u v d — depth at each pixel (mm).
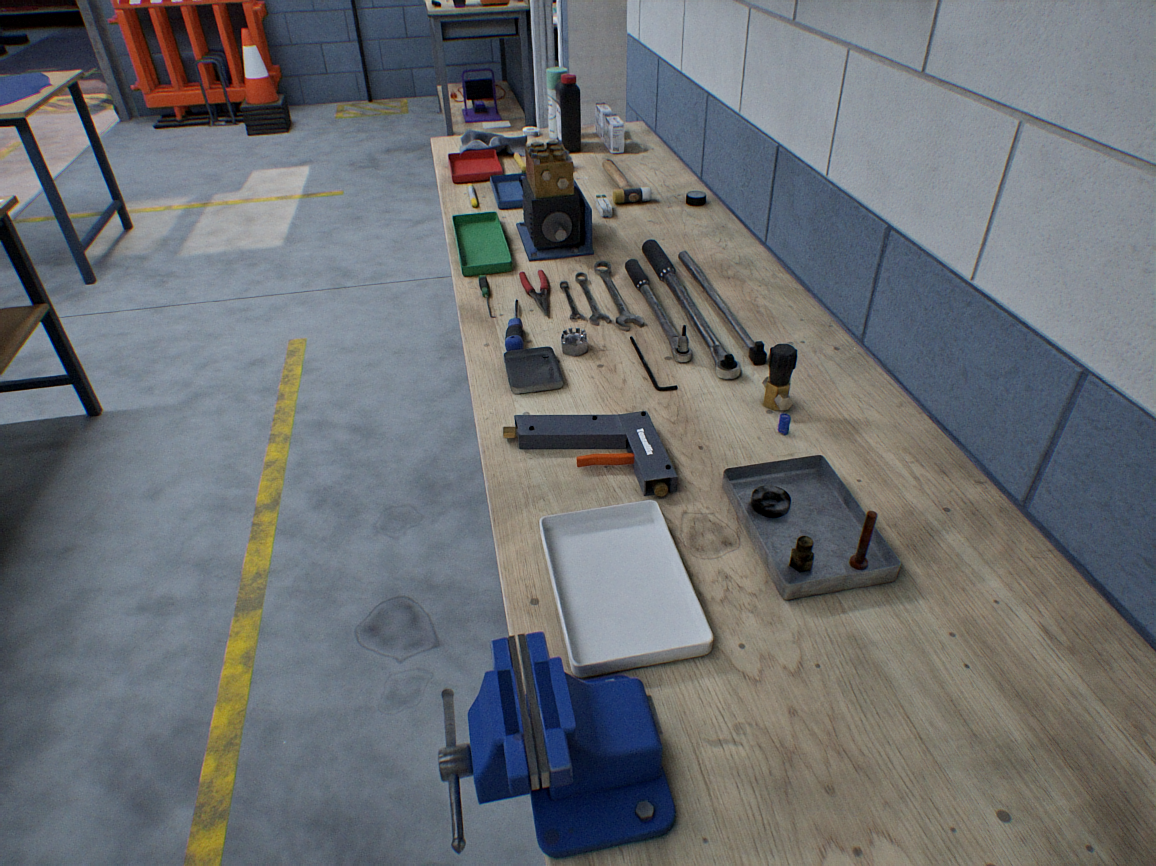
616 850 697
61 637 2028
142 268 3863
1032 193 946
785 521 1026
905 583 941
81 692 1892
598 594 933
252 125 5665
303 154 5296
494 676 699
